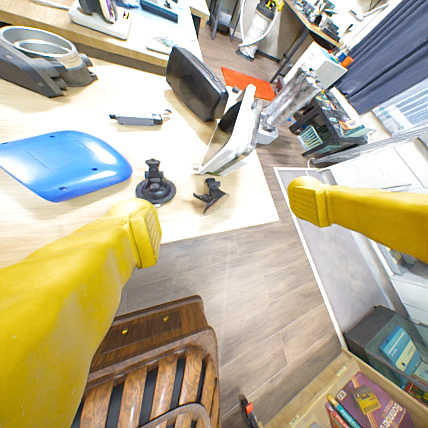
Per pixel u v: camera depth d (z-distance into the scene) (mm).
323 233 1329
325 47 1992
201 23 2183
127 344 495
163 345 477
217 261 893
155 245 71
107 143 246
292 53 1882
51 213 197
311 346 886
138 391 371
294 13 1817
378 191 70
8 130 219
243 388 695
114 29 328
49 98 261
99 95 301
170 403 369
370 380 794
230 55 2194
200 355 460
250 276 928
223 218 287
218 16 1949
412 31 1286
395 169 1122
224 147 189
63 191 188
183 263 822
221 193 261
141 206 84
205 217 274
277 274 1000
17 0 281
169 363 427
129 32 367
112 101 306
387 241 55
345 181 1441
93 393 361
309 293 1028
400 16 1333
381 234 56
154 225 83
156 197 244
